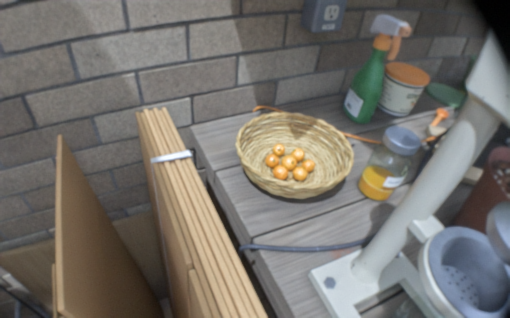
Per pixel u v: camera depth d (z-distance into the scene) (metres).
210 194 0.738
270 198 0.473
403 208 0.266
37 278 0.759
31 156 0.570
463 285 0.241
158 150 0.418
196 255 0.297
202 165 0.767
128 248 0.809
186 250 0.295
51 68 0.468
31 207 0.667
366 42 0.665
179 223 0.325
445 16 0.683
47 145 0.567
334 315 0.332
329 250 0.399
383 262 0.317
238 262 0.291
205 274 0.283
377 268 0.329
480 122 0.177
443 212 0.447
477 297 0.231
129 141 0.633
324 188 0.420
